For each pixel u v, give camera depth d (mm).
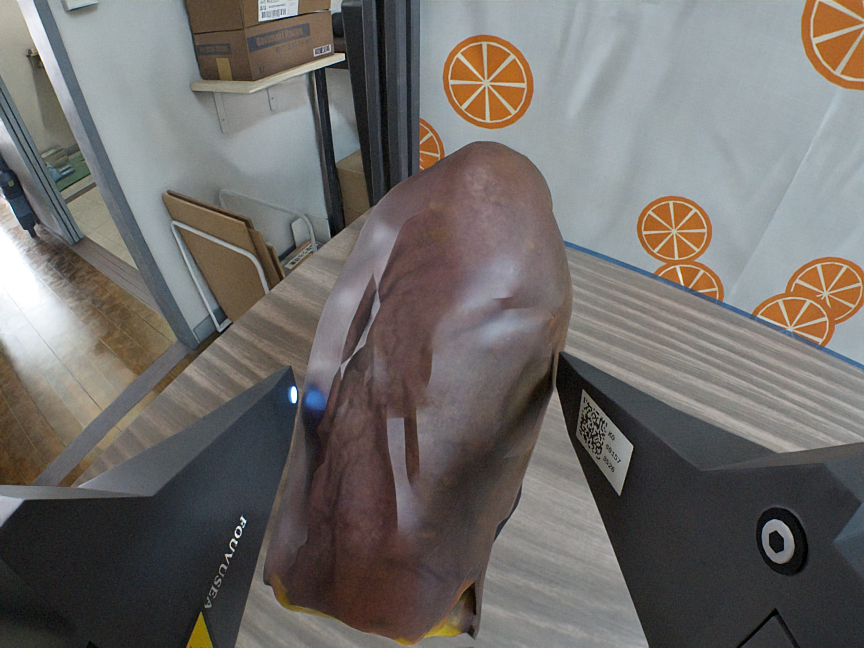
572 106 246
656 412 72
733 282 263
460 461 88
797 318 249
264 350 241
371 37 246
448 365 87
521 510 180
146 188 826
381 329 88
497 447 96
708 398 223
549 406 220
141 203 830
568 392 100
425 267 89
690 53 188
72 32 530
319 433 93
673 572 59
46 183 1320
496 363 91
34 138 2085
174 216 867
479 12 230
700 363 242
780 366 240
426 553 84
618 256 302
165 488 54
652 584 65
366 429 87
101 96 638
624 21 194
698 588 52
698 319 269
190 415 206
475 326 88
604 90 228
